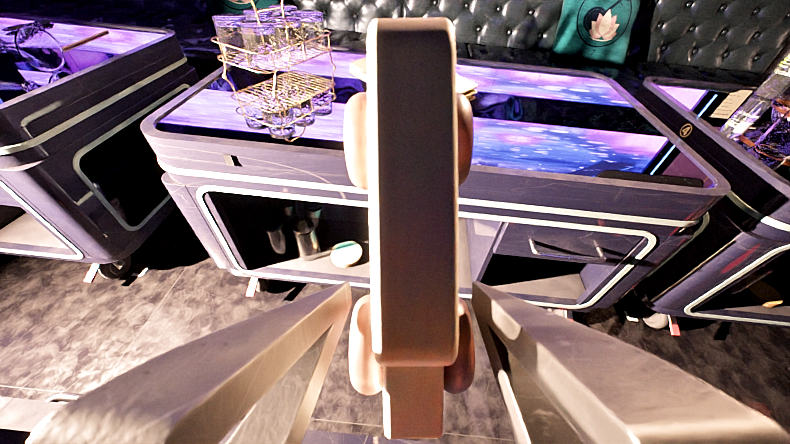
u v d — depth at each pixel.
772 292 0.945
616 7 1.585
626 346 0.059
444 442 0.760
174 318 0.933
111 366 0.827
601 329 1.011
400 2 1.775
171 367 0.054
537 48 1.870
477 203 0.626
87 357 0.838
